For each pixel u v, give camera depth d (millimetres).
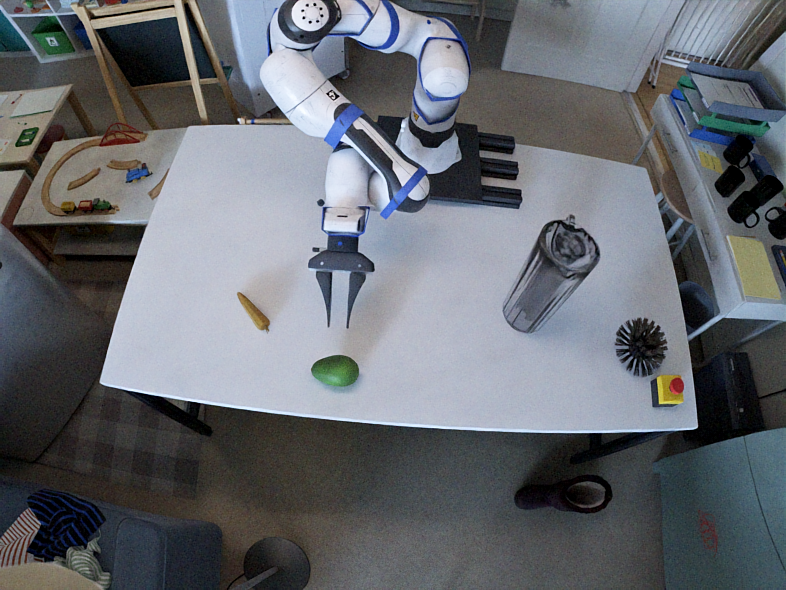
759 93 1394
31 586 304
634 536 1510
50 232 2028
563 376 1014
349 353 1036
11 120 1873
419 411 981
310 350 1038
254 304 1086
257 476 1640
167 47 1696
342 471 1657
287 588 1435
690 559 1239
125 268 2021
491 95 2557
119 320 1062
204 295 1095
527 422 969
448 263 1139
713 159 1417
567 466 1656
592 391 997
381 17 807
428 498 1614
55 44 2767
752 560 1018
